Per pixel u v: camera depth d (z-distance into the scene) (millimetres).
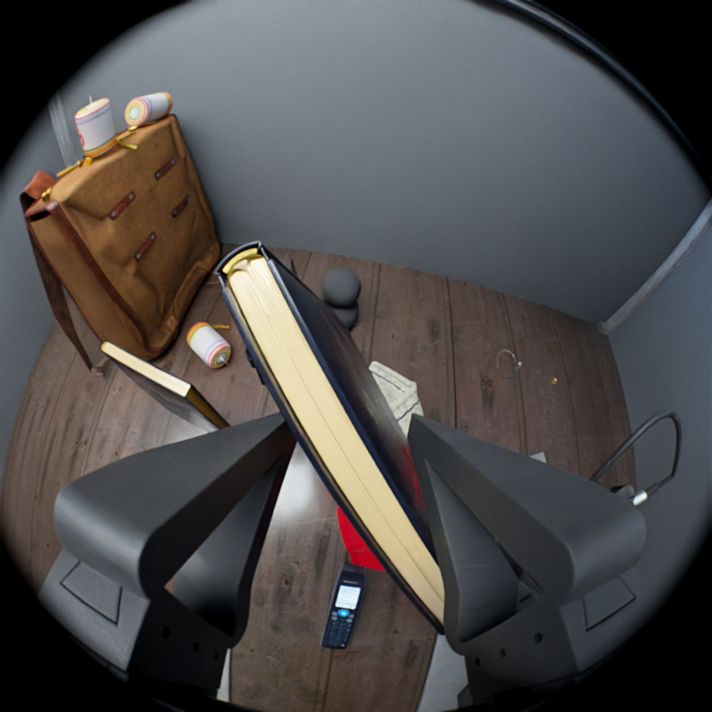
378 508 74
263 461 63
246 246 69
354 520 71
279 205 553
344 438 74
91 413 401
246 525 59
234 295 74
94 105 139
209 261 567
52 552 228
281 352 74
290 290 71
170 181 353
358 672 255
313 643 282
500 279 651
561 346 630
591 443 502
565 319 685
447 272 667
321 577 346
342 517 388
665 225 331
